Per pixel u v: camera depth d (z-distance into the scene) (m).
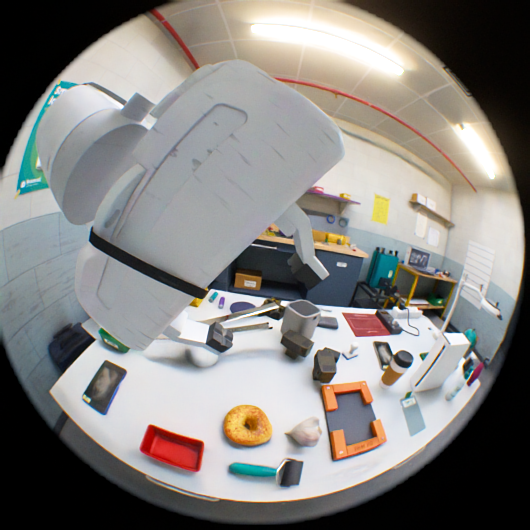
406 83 0.531
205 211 0.074
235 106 0.057
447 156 1.178
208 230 0.077
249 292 2.116
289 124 0.061
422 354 0.378
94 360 0.253
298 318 0.487
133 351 0.345
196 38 0.526
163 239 0.078
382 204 2.181
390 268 1.986
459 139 0.615
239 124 0.062
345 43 0.405
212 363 0.379
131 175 0.061
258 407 0.282
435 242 2.205
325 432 0.211
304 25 0.340
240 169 0.068
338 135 0.062
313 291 1.939
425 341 0.460
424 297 2.390
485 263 0.972
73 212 0.063
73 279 0.642
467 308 1.319
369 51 0.382
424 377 0.238
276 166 0.068
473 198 1.205
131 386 0.245
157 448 0.127
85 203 0.071
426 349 0.410
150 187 0.071
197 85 0.051
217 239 0.079
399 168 1.993
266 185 0.071
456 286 1.762
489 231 0.845
